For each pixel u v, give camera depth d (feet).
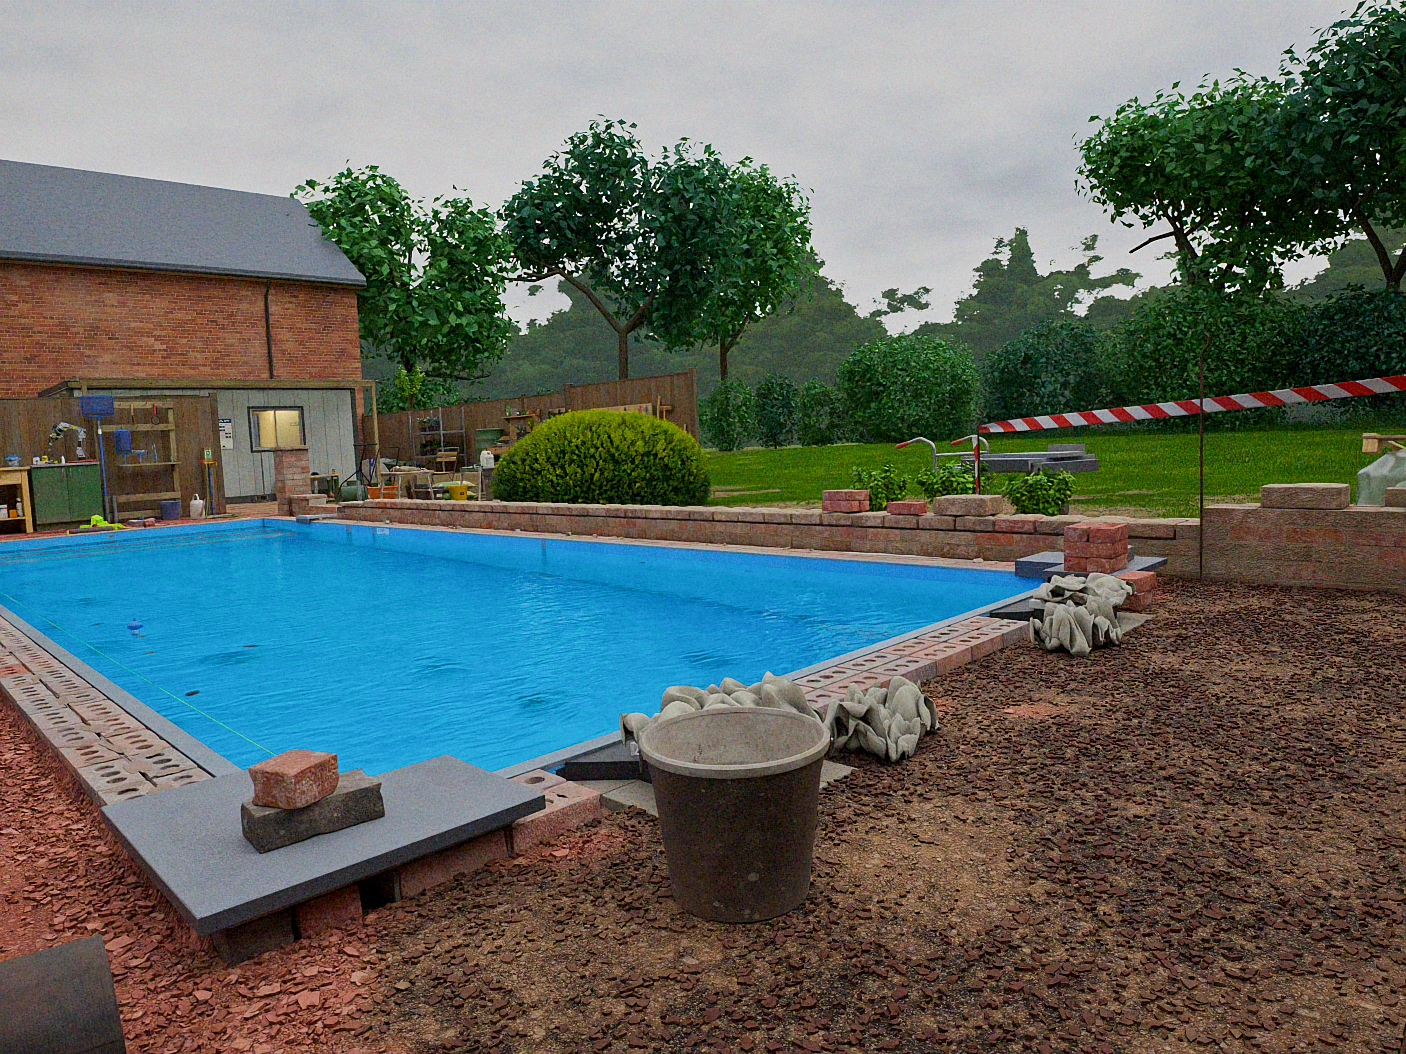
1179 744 6.717
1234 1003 3.610
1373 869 4.636
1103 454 58.258
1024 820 5.550
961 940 4.267
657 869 5.169
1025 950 4.145
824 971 4.077
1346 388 12.103
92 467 39.086
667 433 33.319
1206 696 7.810
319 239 75.976
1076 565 12.792
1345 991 3.641
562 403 55.364
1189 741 6.788
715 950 4.296
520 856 5.411
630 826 5.779
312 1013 3.885
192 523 35.571
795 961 4.177
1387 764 6.047
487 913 4.741
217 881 4.375
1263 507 13.097
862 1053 3.499
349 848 4.729
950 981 3.929
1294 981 3.744
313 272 70.503
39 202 62.037
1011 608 11.518
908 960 4.117
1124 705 7.703
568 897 4.863
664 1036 3.637
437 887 5.034
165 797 5.525
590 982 4.071
